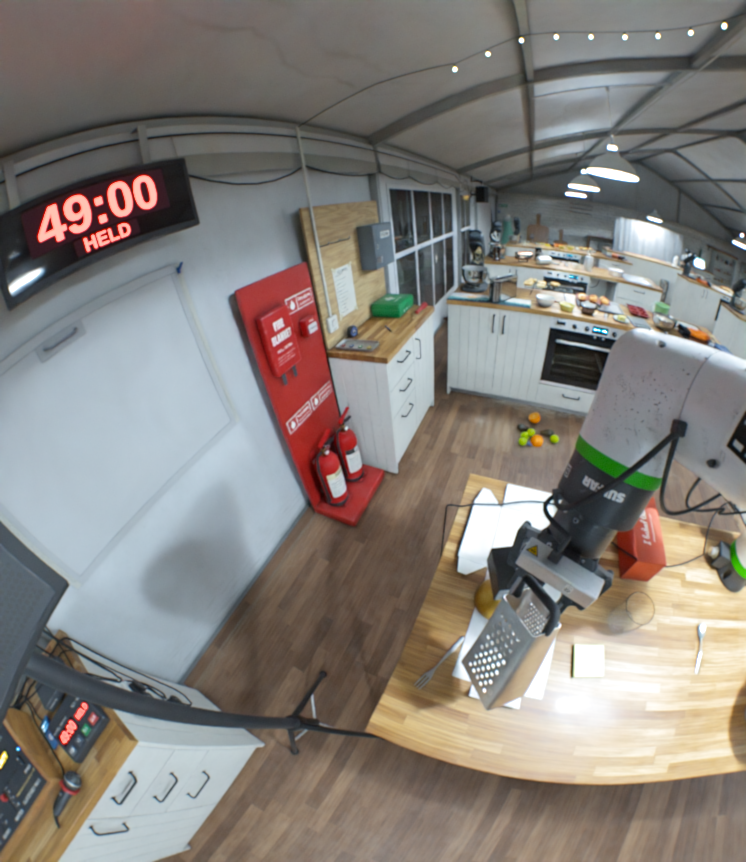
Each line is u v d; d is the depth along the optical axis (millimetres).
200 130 689
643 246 5006
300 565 1717
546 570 258
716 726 195
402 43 612
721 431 128
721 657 322
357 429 2080
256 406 1472
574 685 442
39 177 313
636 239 5007
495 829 530
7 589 89
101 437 796
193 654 1261
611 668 442
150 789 366
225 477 1369
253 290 1141
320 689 1171
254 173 1050
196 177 757
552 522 252
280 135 990
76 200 407
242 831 547
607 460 237
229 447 1363
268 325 1219
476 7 366
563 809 514
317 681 1077
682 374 164
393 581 1589
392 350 1657
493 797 671
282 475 1769
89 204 445
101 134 419
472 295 2343
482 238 2172
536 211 7355
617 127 1800
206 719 352
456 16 434
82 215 443
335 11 356
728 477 125
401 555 1707
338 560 1724
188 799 488
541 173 6099
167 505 1092
